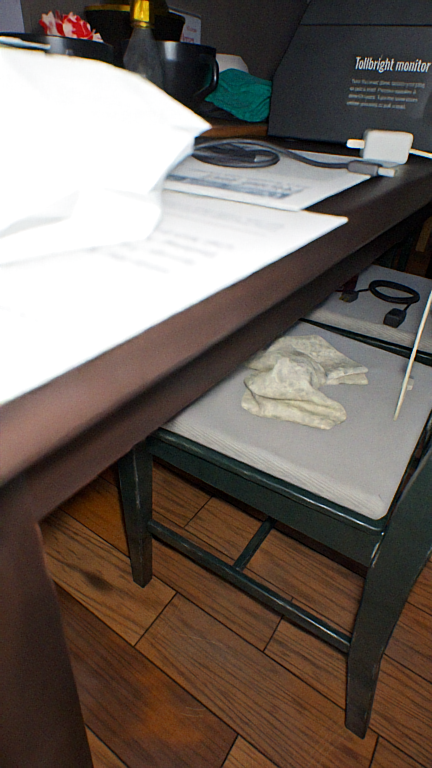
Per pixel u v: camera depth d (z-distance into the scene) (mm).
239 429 547
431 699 726
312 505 501
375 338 858
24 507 174
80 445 208
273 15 1589
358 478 488
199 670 741
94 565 891
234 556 928
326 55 537
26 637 207
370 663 576
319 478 489
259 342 347
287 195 240
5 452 98
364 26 507
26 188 118
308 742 667
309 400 558
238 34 1469
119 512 1006
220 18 1372
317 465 501
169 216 202
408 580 472
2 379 84
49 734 268
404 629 820
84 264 141
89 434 210
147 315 112
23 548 182
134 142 139
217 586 869
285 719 690
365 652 571
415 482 412
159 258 151
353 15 507
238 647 775
